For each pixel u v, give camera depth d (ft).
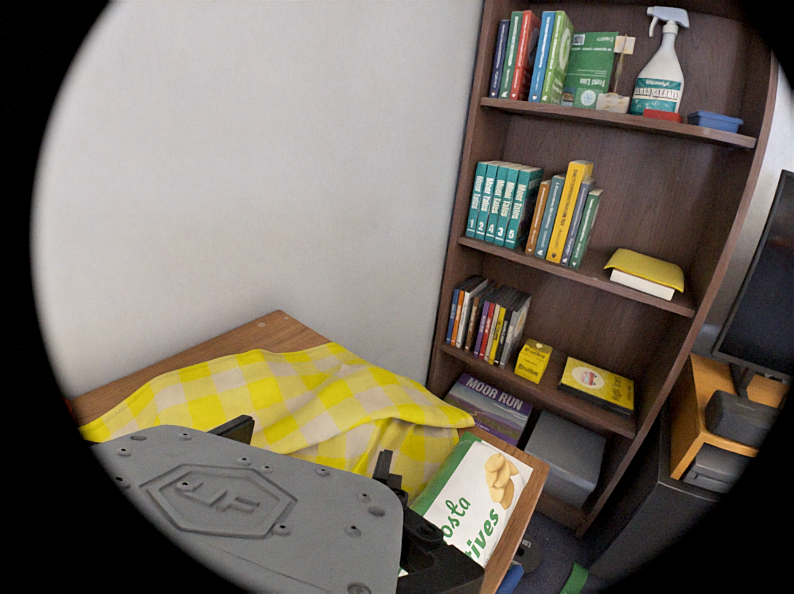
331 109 1.575
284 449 0.884
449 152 2.628
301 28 1.316
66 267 0.862
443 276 3.194
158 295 1.139
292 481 0.325
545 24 2.311
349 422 0.945
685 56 2.362
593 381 2.939
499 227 2.840
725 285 2.603
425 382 3.577
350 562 0.228
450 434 1.069
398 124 2.017
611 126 2.784
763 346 1.986
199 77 1.059
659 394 2.306
